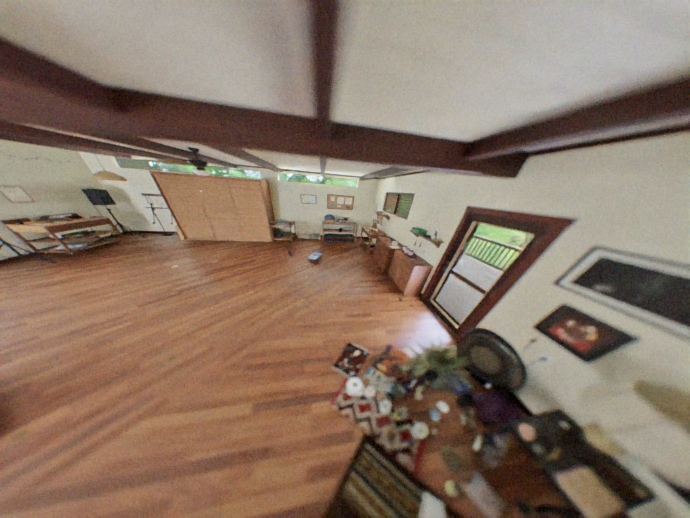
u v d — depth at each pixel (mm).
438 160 1382
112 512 914
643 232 953
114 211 4736
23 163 3290
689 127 827
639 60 508
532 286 1453
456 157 1390
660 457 689
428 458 1190
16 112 907
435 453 1216
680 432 655
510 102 774
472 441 1292
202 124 1045
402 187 3835
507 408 1471
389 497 1021
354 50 555
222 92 889
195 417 1301
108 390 1420
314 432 1272
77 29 560
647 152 943
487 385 1589
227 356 1771
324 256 4563
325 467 1117
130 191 4623
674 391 812
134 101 948
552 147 1318
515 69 580
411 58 569
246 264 3775
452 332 2325
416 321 2476
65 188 3830
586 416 1152
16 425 1190
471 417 1330
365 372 1720
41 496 942
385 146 1266
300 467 1109
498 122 976
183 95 956
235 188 4395
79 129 1013
